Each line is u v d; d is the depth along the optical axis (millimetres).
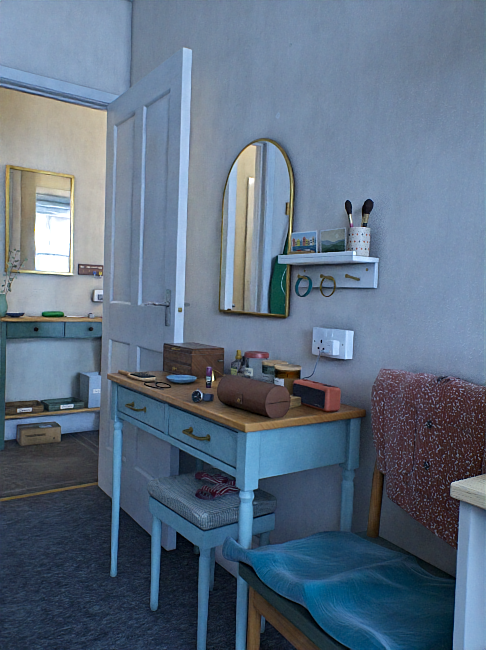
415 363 1488
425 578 1199
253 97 2088
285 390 1447
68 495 2916
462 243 1375
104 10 2906
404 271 1518
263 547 1304
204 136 2377
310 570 1223
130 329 2667
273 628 1827
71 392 4174
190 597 1990
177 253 2253
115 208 2873
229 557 1282
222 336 2261
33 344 3996
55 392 4107
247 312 2084
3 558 2229
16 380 3947
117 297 2839
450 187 1403
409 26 1509
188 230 2490
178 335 2280
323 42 1781
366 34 1633
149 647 1709
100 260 4233
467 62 1367
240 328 2157
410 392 1332
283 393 1443
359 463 1651
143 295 2549
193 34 2453
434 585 1174
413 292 1493
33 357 4002
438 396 1261
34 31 2721
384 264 1574
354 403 1667
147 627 1807
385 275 1571
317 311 1800
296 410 1543
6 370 3905
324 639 1014
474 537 858
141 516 2545
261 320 2046
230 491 1765
